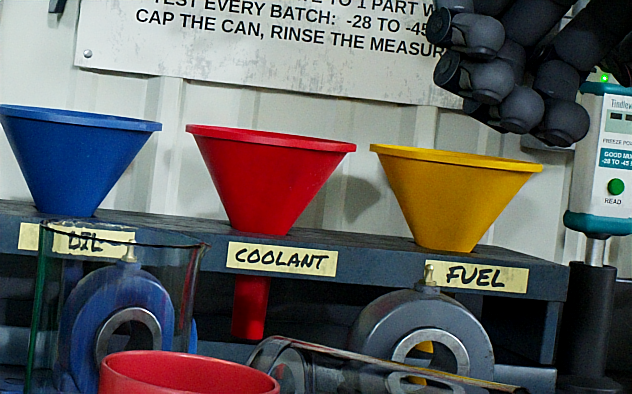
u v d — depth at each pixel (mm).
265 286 1057
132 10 1173
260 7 1193
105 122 970
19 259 1131
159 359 618
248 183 1026
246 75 1194
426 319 891
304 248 1013
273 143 996
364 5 1210
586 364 1125
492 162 1025
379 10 1213
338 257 1018
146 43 1176
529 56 435
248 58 1193
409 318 890
